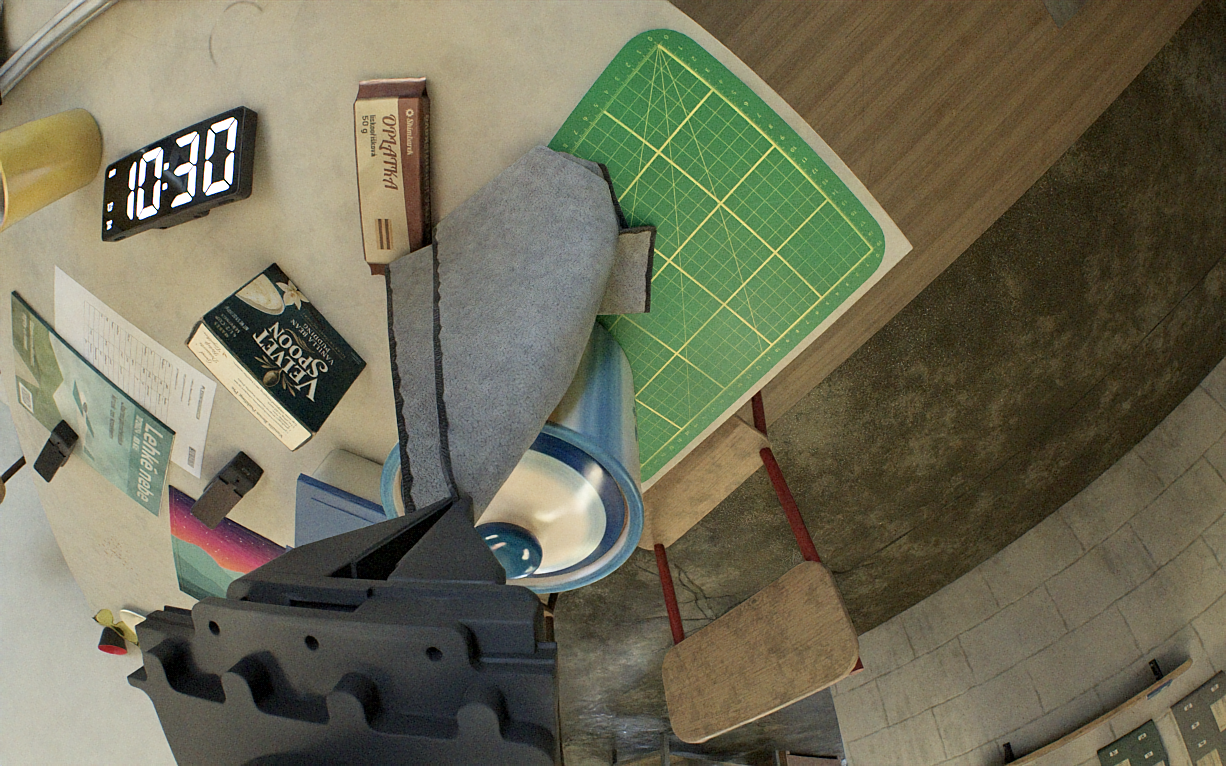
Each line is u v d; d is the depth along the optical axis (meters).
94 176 0.215
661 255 0.301
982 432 1.334
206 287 0.301
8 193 0.132
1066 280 0.967
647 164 0.262
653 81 0.229
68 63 0.148
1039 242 0.912
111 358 0.333
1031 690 1.376
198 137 0.211
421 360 0.215
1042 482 1.492
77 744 0.609
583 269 0.232
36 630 0.665
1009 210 0.874
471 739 0.059
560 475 0.244
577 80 0.231
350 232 0.286
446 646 0.063
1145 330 1.024
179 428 0.395
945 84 0.711
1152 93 0.558
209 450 0.416
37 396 0.349
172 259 0.280
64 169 0.176
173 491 0.460
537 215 0.250
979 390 1.228
